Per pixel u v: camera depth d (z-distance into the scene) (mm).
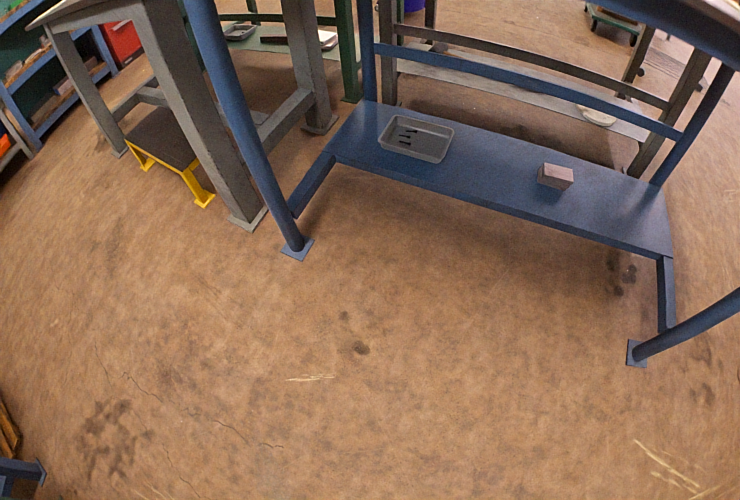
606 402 607
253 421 607
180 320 761
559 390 650
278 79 1535
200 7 373
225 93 494
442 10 2123
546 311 795
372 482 528
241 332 759
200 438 554
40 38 1195
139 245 913
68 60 801
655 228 760
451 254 921
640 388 611
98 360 628
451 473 540
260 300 823
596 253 900
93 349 647
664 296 635
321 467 547
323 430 609
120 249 896
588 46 1871
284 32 1551
